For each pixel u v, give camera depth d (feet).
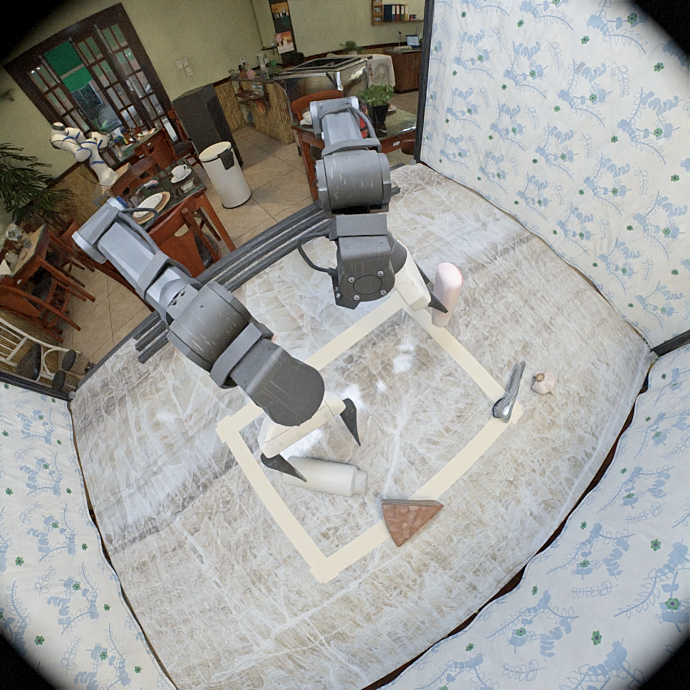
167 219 2.953
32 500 1.068
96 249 0.843
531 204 2.048
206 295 0.706
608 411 1.479
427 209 2.436
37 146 5.249
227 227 6.957
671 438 0.926
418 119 2.281
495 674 0.649
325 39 7.865
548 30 0.874
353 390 1.778
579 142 1.287
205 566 1.334
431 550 1.309
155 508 1.510
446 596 1.165
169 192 3.901
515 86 1.356
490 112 1.717
